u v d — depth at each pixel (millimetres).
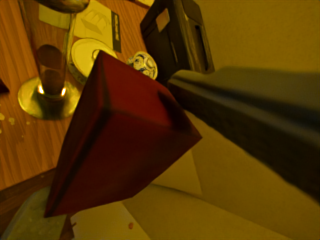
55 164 248
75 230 720
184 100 54
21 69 233
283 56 395
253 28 428
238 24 454
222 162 643
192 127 58
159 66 447
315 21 337
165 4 364
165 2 362
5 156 206
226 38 491
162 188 1050
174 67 398
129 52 418
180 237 636
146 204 923
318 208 428
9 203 645
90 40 271
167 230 690
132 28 443
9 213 641
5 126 210
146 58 376
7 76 220
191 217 724
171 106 61
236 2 442
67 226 790
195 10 424
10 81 221
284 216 507
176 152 58
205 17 525
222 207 717
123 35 411
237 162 588
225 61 514
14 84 224
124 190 69
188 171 822
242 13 438
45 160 239
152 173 66
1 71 216
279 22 383
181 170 854
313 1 331
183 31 351
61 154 70
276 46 400
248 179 572
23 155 220
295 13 357
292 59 383
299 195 456
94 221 758
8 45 226
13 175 209
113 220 749
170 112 51
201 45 423
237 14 448
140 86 53
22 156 219
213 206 753
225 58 512
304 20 349
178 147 54
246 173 571
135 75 61
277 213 523
